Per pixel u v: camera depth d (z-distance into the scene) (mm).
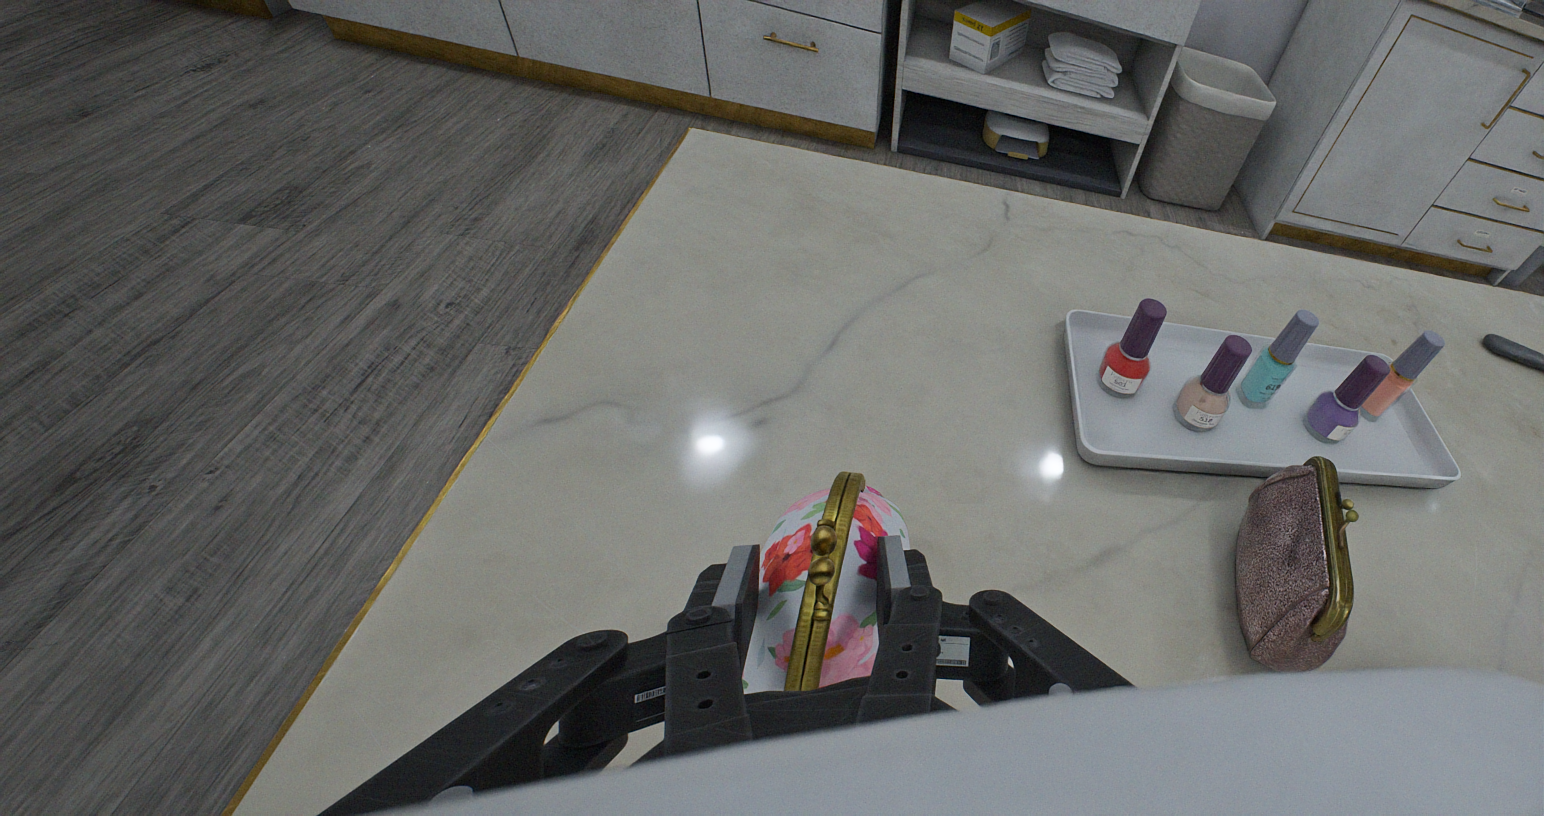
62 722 702
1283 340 435
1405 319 646
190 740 721
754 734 113
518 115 1592
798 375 378
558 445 308
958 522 343
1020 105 1934
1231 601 360
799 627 169
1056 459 392
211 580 819
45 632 744
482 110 1566
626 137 1658
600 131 1643
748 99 1758
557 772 122
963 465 369
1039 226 563
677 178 464
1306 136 2120
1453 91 1962
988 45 1836
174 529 843
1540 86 1986
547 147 1545
